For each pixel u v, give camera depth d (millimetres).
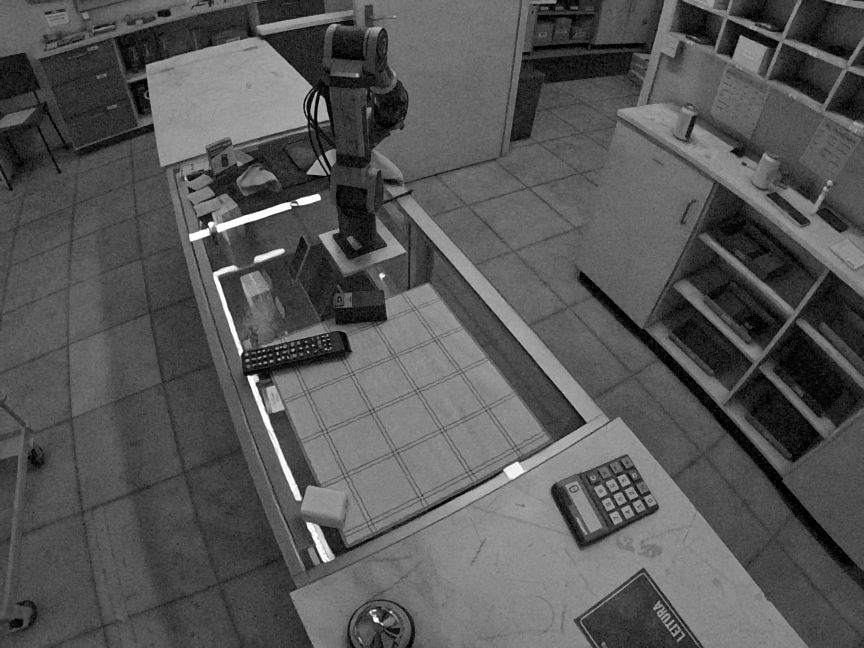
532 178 2969
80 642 1170
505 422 748
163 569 1375
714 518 1540
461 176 2949
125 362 1932
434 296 926
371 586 578
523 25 2518
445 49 2358
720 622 529
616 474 679
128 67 3216
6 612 1094
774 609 532
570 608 559
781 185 1399
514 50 2618
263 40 2018
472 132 2853
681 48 1657
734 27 1291
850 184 1272
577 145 3309
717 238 1602
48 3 2608
